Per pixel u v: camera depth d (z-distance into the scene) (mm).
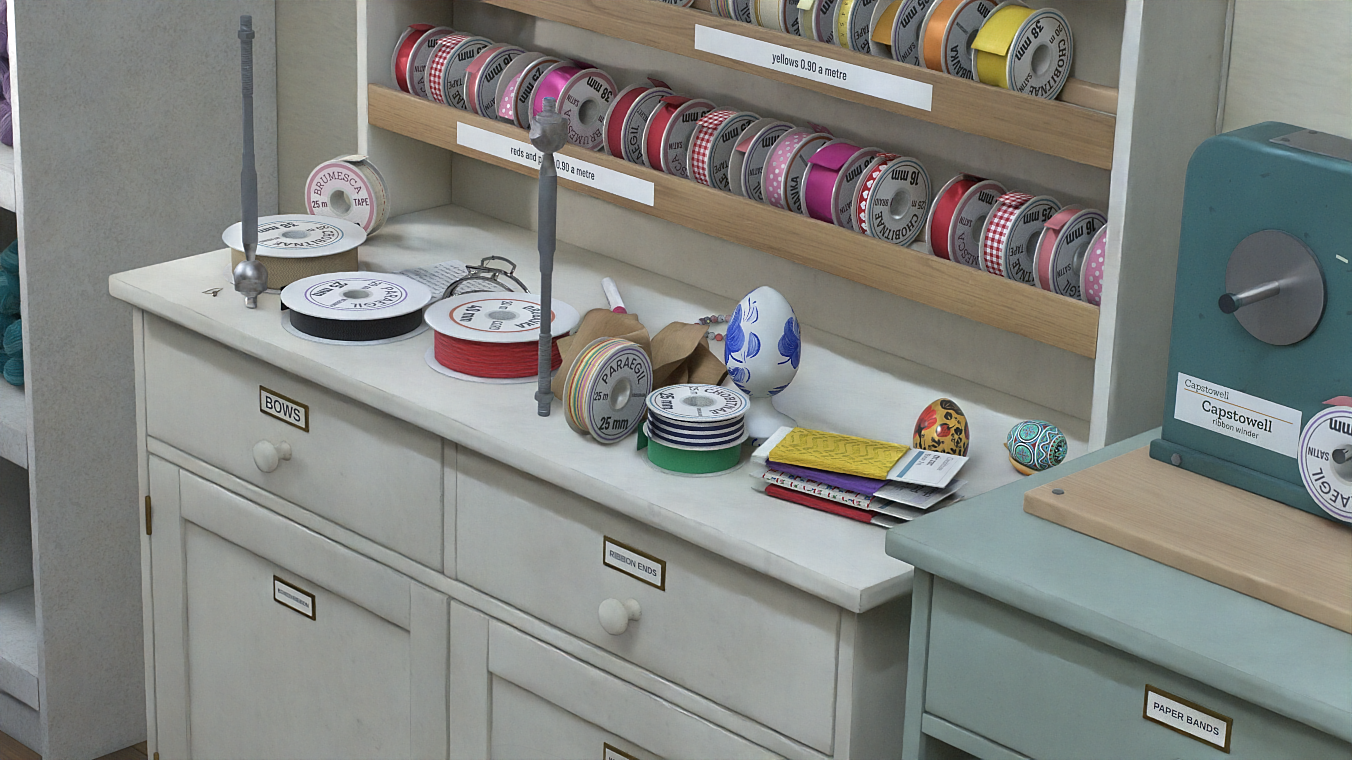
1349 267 2255
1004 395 2785
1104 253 2549
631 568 2569
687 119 2921
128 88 3385
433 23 3213
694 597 2520
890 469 2466
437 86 3146
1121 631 2158
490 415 2692
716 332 2933
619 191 2936
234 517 3010
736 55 2775
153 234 3466
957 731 2328
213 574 3072
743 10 2808
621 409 2629
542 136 2590
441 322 2800
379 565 2846
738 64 2776
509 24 3190
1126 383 2553
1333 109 2471
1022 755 2286
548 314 2659
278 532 2958
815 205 2779
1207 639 2132
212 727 3140
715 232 2849
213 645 3103
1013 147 2716
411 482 2777
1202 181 2337
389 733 2905
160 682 3185
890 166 2731
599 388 2595
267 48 3512
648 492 2526
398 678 2873
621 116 2953
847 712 2414
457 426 2678
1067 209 2605
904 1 2653
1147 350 2563
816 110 2887
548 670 2690
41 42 3285
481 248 3174
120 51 3364
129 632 3600
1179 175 2526
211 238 3528
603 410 2608
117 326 3464
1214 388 2373
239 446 2974
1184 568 2244
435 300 2989
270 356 2868
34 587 3498
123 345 3478
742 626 2484
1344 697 2047
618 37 2889
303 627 2973
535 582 2674
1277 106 2510
